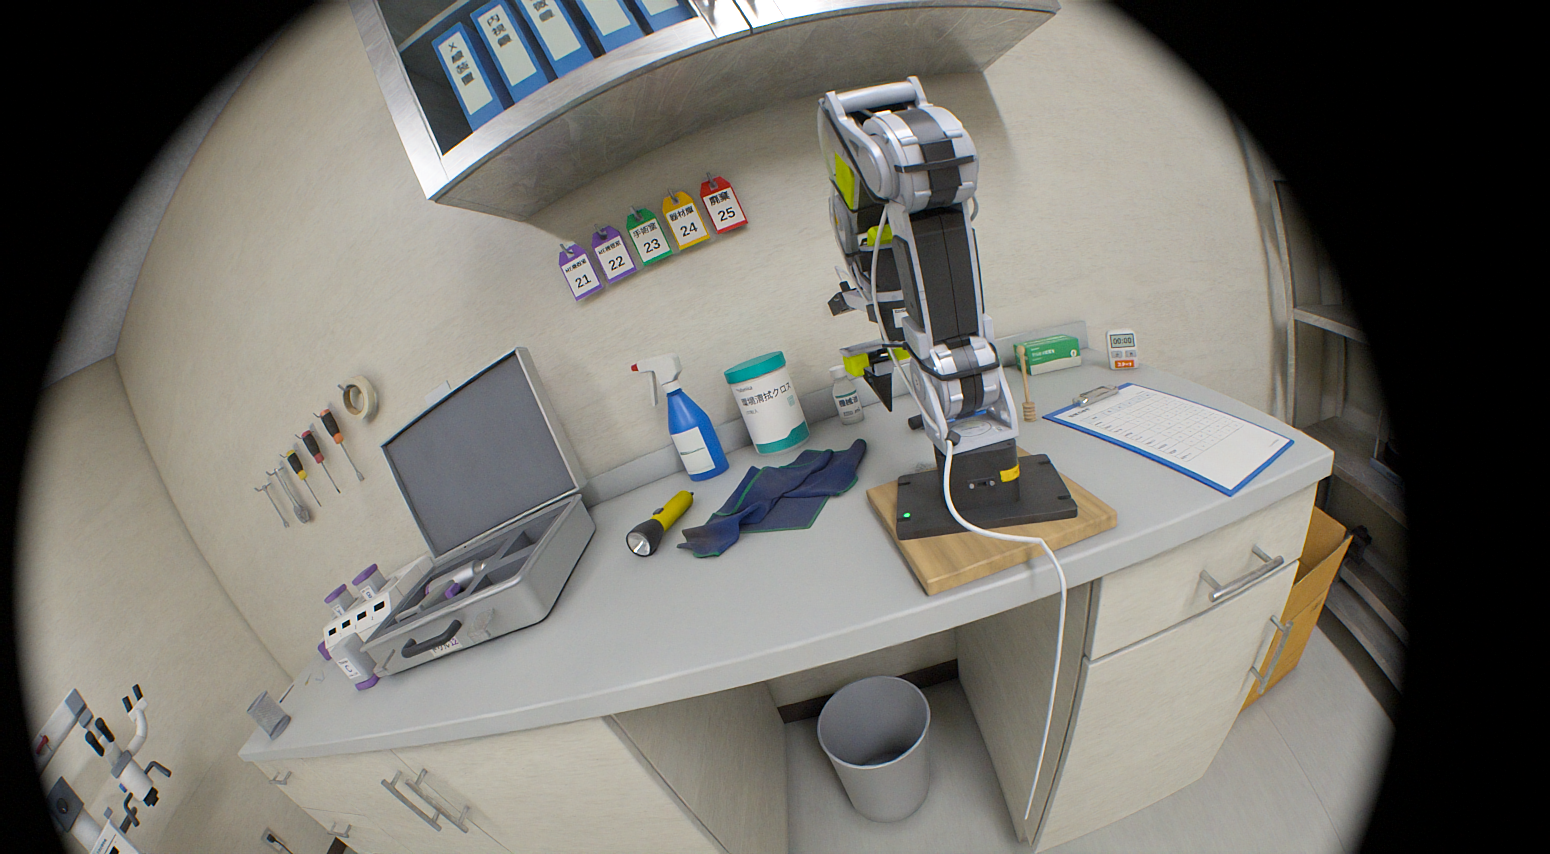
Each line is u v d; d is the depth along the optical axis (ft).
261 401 2.982
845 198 1.151
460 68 1.116
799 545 1.720
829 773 3.903
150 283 1.936
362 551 3.880
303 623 4.627
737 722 3.139
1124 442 1.323
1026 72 1.312
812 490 2.008
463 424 2.689
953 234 0.849
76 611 1.955
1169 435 1.213
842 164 0.983
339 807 2.860
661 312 2.647
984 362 1.075
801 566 1.600
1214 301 1.808
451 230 2.309
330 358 2.800
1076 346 2.057
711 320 2.658
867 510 1.728
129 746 1.982
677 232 2.294
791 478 2.080
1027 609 1.899
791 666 1.339
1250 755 1.823
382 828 2.879
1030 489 1.251
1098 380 1.860
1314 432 1.658
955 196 0.731
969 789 3.164
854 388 2.526
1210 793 1.900
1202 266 1.692
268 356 2.734
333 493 3.529
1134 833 2.122
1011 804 2.751
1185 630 1.222
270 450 3.282
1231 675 1.336
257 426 3.130
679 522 2.392
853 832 3.334
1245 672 1.320
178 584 3.742
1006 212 1.987
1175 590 1.136
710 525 2.000
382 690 2.287
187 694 3.571
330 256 2.305
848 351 1.575
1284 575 1.005
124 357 2.384
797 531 1.814
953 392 1.138
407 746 1.869
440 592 2.593
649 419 3.054
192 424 3.076
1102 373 1.912
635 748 1.811
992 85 1.458
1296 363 1.482
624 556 2.321
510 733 1.776
